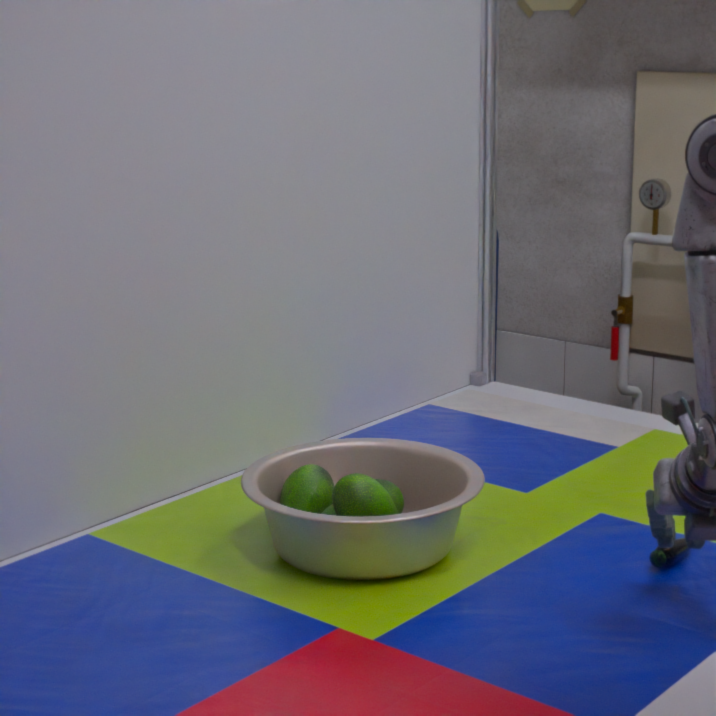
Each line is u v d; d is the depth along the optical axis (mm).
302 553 1425
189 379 1660
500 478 1713
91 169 1496
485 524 1567
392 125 1877
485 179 2050
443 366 2059
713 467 1180
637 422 1926
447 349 2060
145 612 1357
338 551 1401
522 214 2841
